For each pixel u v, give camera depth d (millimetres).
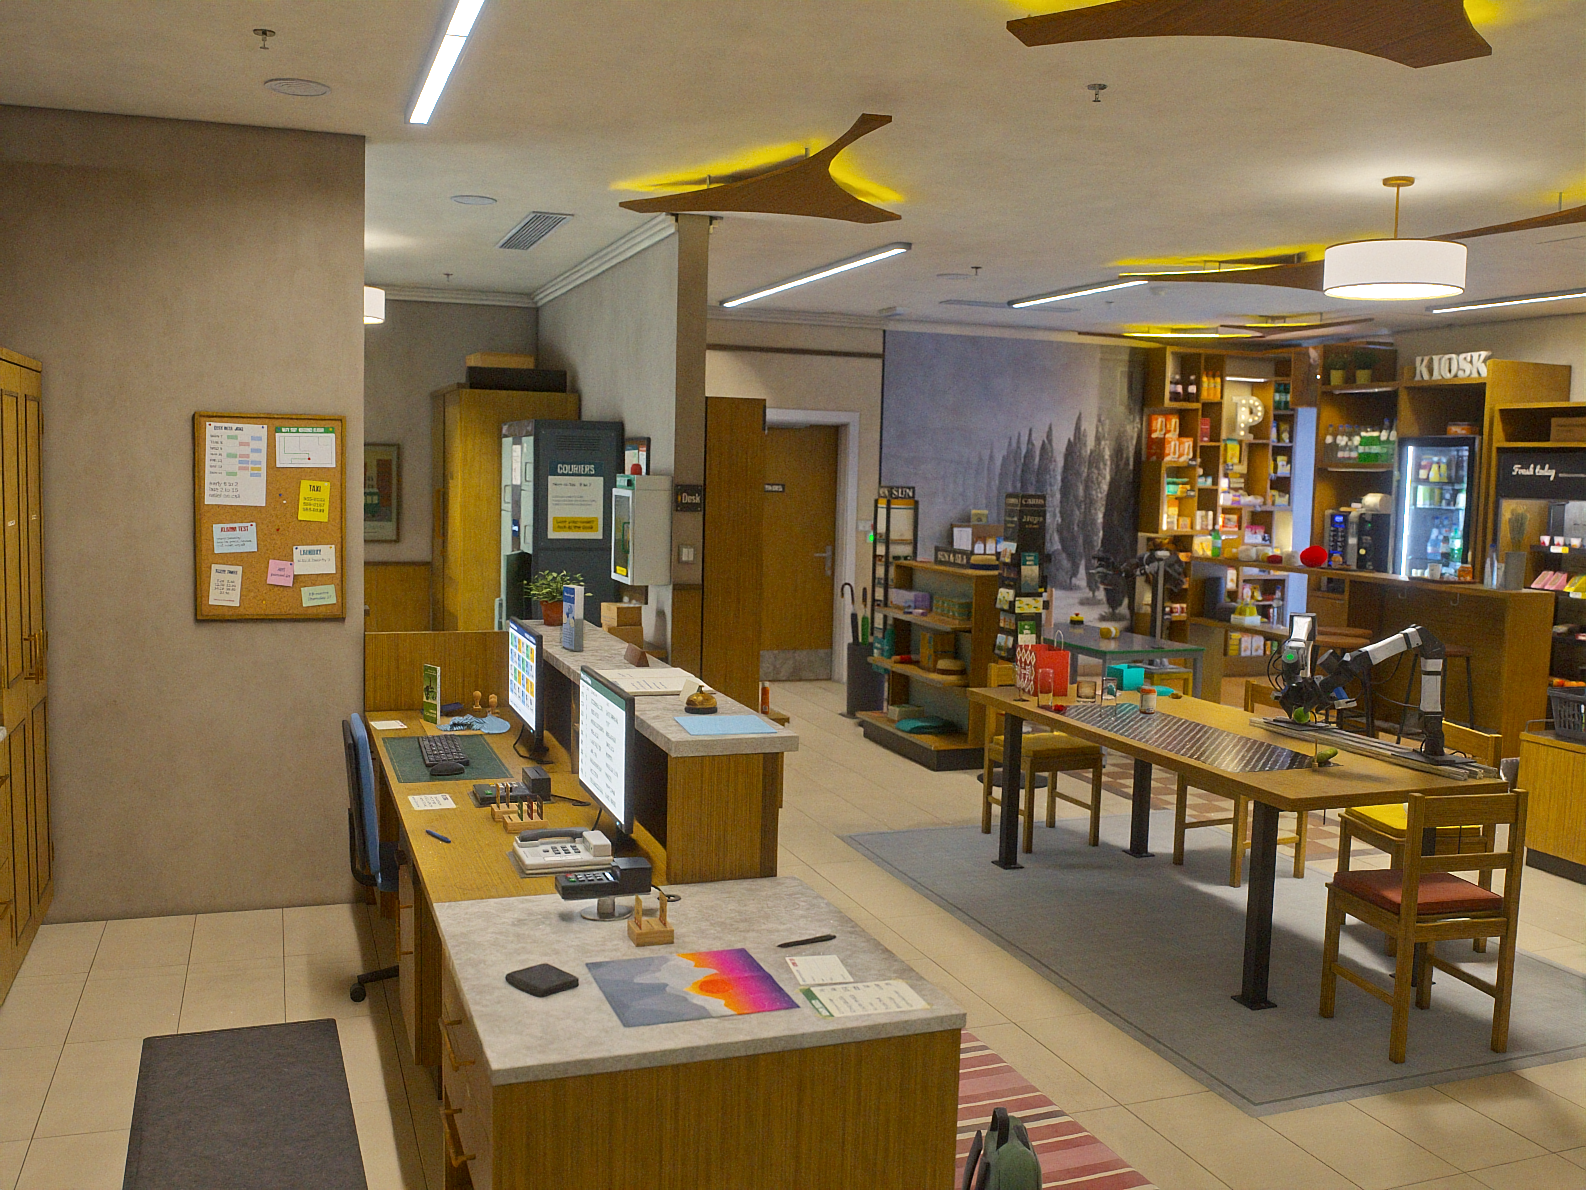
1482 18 3543
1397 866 5117
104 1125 3597
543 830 3494
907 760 8490
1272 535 12402
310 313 5234
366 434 9976
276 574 5263
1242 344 12459
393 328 9972
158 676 5168
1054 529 11971
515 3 3670
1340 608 10669
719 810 3317
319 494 5291
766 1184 2453
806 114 4780
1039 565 7830
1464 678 8278
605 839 3422
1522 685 7703
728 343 10832
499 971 2700
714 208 6076
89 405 5003
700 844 3308
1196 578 10346
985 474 11697
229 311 5136
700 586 6931
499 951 2810
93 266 4965
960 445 11593
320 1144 3535
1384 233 6712
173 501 5130
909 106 4636
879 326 11225
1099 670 12243
